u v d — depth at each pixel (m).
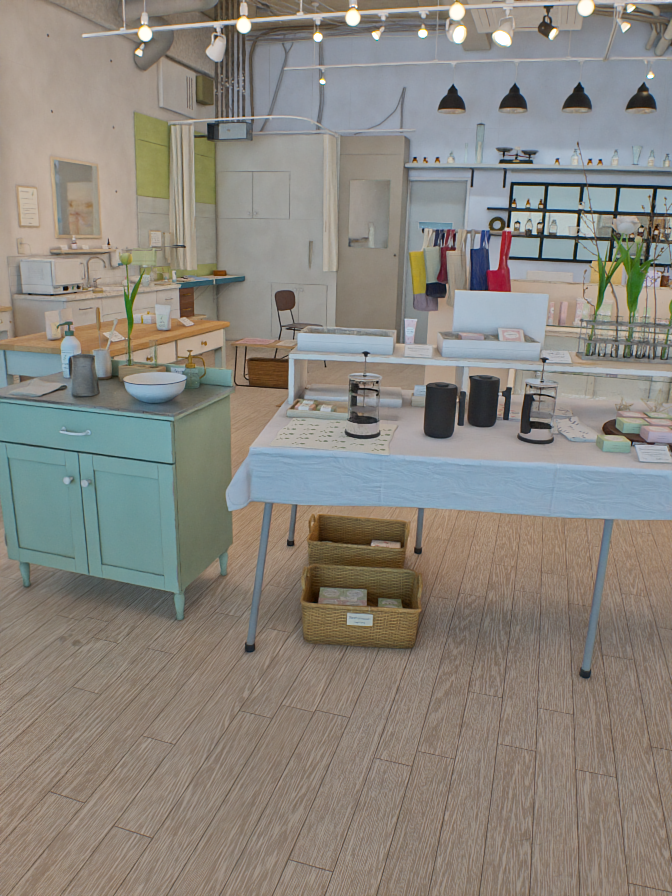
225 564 2.730
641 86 6.434
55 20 5.453
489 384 2.253
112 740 1.812
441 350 2.528
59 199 5.775
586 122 7.392
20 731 1.826
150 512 2.285
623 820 1.586
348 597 2.398
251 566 2.828
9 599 2.500
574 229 7.611
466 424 2.339
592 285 4.323
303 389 2.782
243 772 1.719
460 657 2.239
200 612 2.466
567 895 1.391
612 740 1.859
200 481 2.401
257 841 1.514
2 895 1.346
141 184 6.931
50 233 5.750
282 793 1.656
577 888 1.407
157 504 2.268
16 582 2.626
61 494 2.379
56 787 1.641
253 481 2.057
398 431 2.229
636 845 1.515
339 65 7.226
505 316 2.681
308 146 8.014
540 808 1.624
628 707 1.998
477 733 1.884
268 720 1.916
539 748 1.828
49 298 5.290
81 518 2.372
